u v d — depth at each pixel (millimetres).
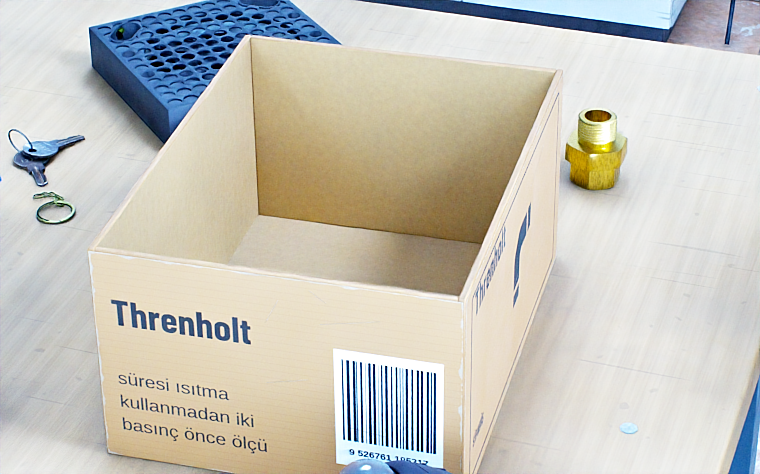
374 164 1276
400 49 1533
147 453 1103
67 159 1394
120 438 1103
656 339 1199
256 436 1076
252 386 1060
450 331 1009
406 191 1280
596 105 1452
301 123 1275
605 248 1287
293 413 1062
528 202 1146
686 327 1209
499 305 1095
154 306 1051
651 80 1484
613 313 1223
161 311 1051
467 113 1240
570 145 1342
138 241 1106
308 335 1034
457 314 1003
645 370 1172
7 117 1448
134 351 1069
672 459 1101
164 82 1418
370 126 1263
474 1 3449
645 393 1153
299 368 1046
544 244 1224
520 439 1118
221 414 1075
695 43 3456
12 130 1390
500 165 1252
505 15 3498
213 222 1230
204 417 1079
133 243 1099
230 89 1230
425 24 1570
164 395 1079
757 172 1367
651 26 3362
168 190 1143
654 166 1376
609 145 1339
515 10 3487
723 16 3545
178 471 1097
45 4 1610
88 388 1164
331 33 1558
